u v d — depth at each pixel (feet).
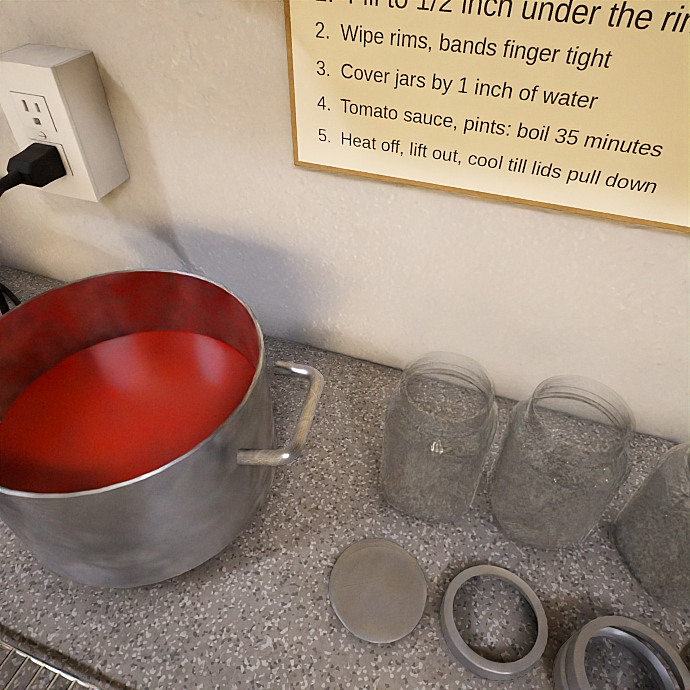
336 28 1.157
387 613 1.232
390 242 1.507
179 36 1.324
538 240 1.346
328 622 1.239
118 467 1.230
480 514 1.438
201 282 1.403
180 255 1.848
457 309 1.581
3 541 1.380
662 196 1.150
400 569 1.306
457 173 1.277
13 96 1.423
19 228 2.068
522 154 1.195
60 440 1.285
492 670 1.120
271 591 1.290
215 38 1.295
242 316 1.359
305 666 1.174
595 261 1.330
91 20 1.379
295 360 1.858
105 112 1.530
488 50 1.083
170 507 1.054
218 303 1.422
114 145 1.594
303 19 1.169
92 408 1.357
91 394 1.391
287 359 1.862
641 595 1.285
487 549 1.367
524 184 1.237
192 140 1.515
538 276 1.414
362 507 1.452
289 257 1.678
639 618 1.247
